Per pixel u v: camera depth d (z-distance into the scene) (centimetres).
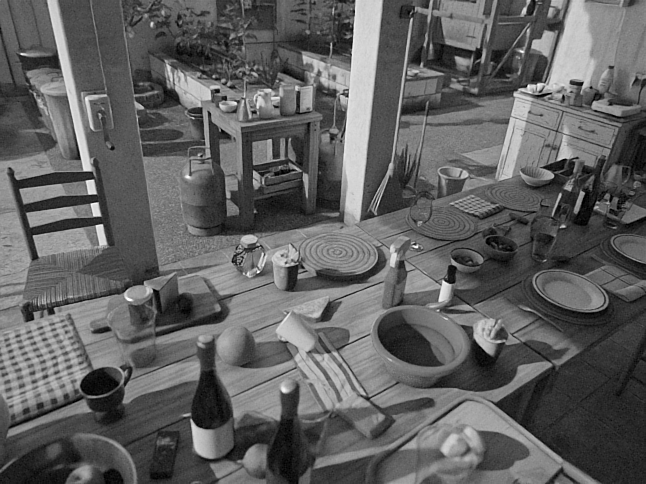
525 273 176.2
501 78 833.4
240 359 125.5
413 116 606.4
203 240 325.5
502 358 137.7
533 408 151.3
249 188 324.2
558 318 154.2
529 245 193.9
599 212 221.8
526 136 379.7
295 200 385.1
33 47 539.5
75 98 206.3
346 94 408.3
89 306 147.1
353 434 113.2
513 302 160.7
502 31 779.4
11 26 554.0
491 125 591.6
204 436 99.6
